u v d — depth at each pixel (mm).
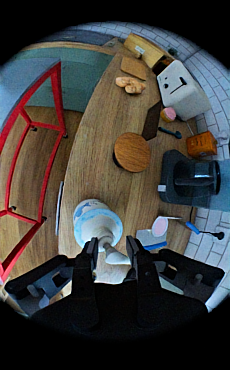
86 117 238
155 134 225
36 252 875
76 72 451
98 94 248
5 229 733
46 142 959
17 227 812
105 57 326
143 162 218
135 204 287
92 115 244
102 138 254
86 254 72
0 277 104
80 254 69
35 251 872
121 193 272
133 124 287
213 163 178
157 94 339
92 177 246
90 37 201
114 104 266
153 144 312
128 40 222
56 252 973
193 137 349
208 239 304
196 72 311
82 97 757
